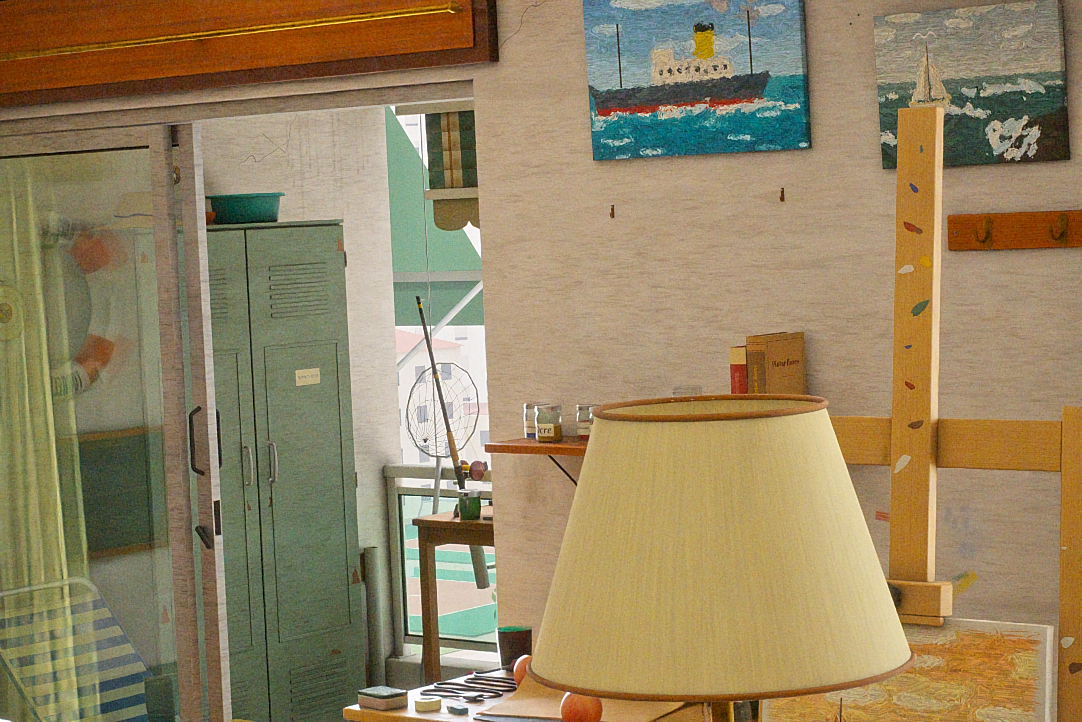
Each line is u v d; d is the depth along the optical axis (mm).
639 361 5411
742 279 5224
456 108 8845
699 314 5300
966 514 4929
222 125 8464
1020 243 4790
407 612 9121
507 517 5683
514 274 5614
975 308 4881
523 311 5606
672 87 5271
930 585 3495
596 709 4808
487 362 5685
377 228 9053
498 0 5583
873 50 4981
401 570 9095
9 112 6681
